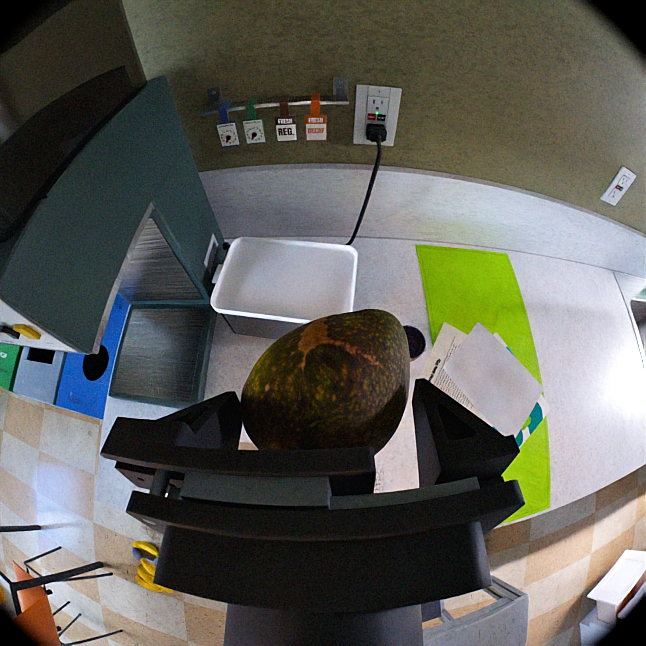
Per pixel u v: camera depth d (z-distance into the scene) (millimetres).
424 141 421
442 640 319
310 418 103
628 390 443
